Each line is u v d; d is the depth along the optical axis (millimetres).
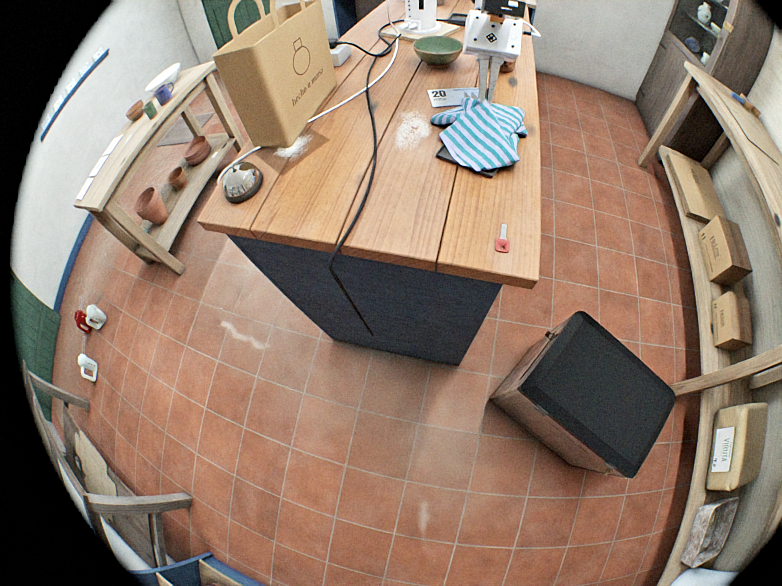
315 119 600
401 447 1142
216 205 499
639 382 794
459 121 538
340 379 1253
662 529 894
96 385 1081
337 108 611
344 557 911
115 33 883
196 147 1550
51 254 1100
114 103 1455
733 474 647
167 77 1017
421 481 1083
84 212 1511
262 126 506
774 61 557
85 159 1338
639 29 1596
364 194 504
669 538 857
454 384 1256
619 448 713
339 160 539
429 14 720
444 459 1124
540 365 834
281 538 921
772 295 971
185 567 556
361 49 680
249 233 489
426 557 931
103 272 1430
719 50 895
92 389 1061
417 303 687
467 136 536
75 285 1368
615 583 785
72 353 1128
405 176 521
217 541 849
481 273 459
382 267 556
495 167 514
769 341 941
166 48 1791
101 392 1071
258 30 425
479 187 514
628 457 699
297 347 1303
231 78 397
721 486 681
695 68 1045
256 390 1209
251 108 464
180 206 1402
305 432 1148
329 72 603
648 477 1039
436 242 467
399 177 520
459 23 831
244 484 1016
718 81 1052
